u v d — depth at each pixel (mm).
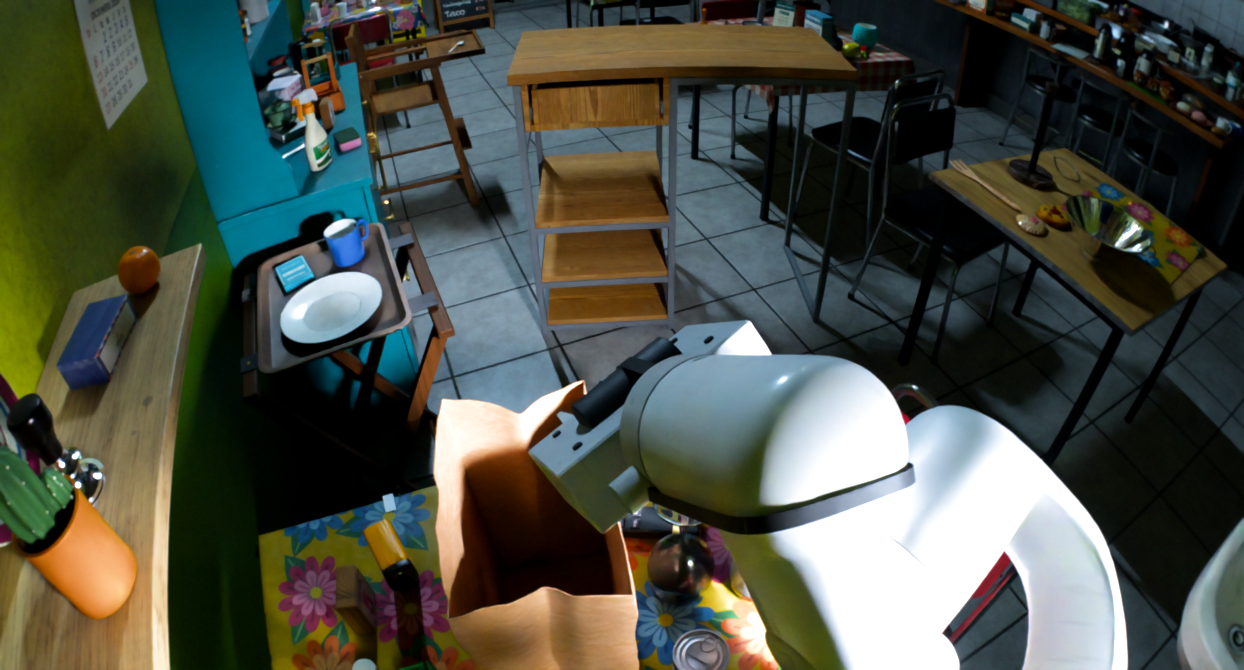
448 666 800
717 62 1860
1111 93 2839
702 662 737
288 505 1501
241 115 1338
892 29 4994
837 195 2137
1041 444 1989
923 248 2878
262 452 1420
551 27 5735
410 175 3486
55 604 337
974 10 3721
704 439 237
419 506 1002
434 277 2749
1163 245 1583
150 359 552
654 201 2236
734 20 3122
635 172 2399
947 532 234
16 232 515
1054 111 3772
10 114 498
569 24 4711
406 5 3796
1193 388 2134
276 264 1436
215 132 1329
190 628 730
